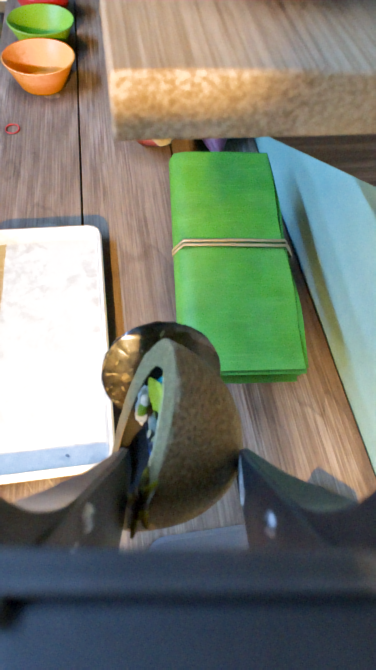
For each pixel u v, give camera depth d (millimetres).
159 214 661
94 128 759
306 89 133
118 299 574
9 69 751
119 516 133
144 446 193
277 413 506
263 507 113
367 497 56
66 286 574
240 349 432
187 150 745
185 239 487
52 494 94
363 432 503
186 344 194
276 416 504
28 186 672
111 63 123
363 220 465
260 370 428
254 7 147
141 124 135
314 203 575
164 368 156
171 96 129
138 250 620
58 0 896
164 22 137
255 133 143
